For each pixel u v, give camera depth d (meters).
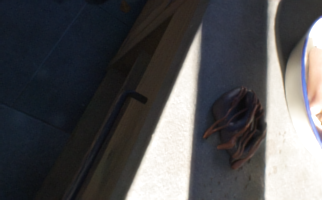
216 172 0.259
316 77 0.357
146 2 1.227
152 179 0.220
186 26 0.415
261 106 0.295
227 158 0.270
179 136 0.244
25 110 0.947
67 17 1.101
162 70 0.393
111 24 1.205
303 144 0.346
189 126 0.252
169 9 0.631
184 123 0.250
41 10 1.050
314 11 0.439
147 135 0.240
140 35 0.804
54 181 0.863
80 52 1.100
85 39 1.123
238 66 0.308
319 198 0.341
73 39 1.095
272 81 0.337
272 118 0.322
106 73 1.122
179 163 0.238
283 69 0.356
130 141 0.338
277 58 0.354
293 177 0.321
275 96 0.334
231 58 0.304
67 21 1.098
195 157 0.249
